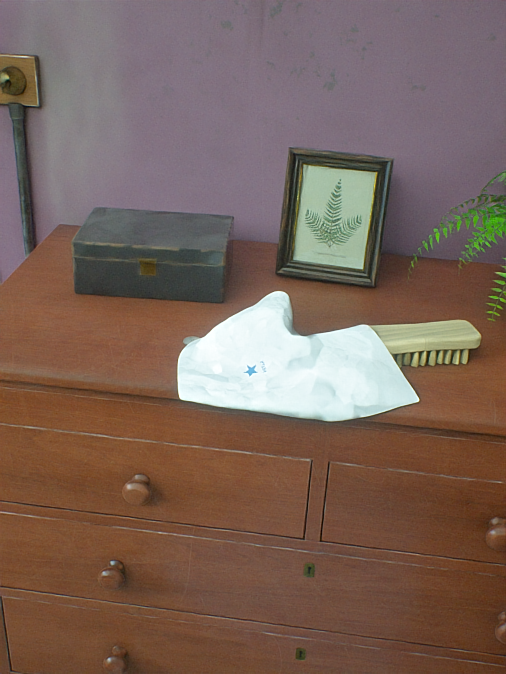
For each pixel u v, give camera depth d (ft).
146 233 4.285
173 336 3.938
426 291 4.504
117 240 4.186
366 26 4.403
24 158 4.948
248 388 3.551
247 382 3.588
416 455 3.652
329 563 4.021
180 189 4.976
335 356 3.515
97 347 3.815
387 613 4.125
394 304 4.345
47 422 3.844
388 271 4.719
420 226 4.883
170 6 4.489
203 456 3.818
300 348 3.522
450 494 3.731
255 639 4.339
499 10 4.279
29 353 3.741
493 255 4.906
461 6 4.295
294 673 4.421
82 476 3.973
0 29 4.671
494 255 4.905
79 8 4.559
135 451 3.858
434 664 4.248
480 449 3.592
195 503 3.957
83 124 4.867
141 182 4.989
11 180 5.097
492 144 4.603
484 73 4.434
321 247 4.531
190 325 4.043
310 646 4.308
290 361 3.557
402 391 3.494
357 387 3.466
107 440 3.850
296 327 4.072
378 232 4.385
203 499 3.939
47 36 4.654
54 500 4.070
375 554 3.951
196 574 4.176
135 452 3.861
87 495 4.026
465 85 4.476
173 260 4.160
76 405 3.775
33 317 4.046
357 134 4.678
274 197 4.920
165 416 3.736
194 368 3.682
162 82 4.689
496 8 4.277
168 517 4.022
